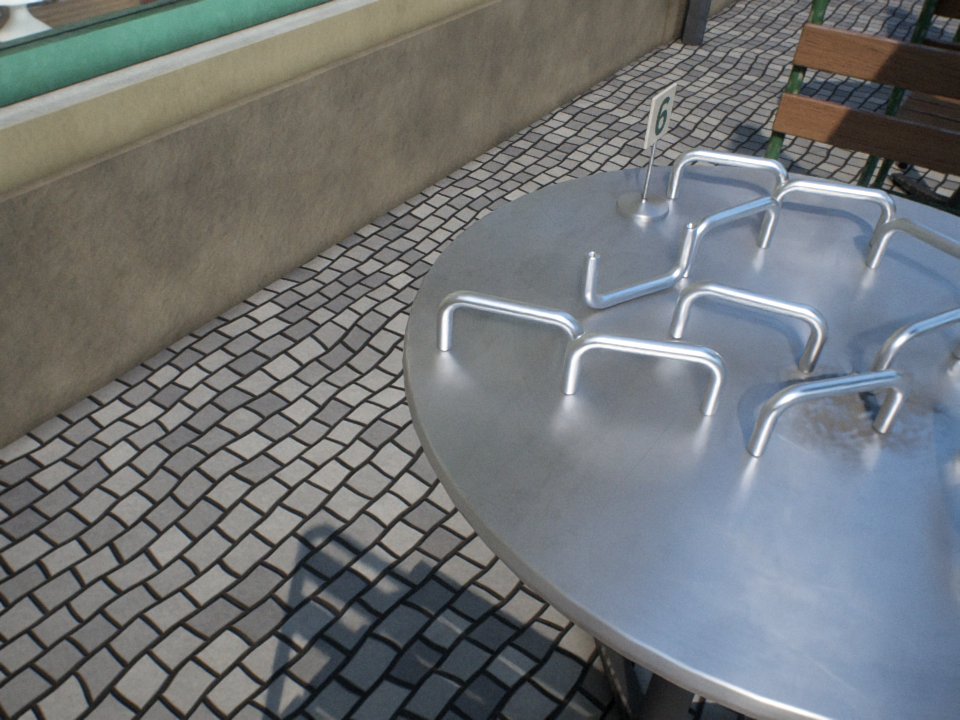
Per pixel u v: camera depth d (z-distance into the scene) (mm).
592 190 825
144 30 1536
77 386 1604
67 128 1406
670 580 463
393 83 2051
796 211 807
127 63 1534
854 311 677
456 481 515
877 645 436
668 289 692
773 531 493
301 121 1832
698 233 680
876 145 1204
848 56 1172
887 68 1154
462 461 528
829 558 479
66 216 1438
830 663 427
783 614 449
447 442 541
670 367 611
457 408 567
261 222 1853
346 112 1947
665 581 462
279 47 1732
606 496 510
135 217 1561
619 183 839
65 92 1438
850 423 571
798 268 726
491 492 509
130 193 1530
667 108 741
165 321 1729
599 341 548
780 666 424
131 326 1658
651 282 678
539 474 522
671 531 490
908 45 1130
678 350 542
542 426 557
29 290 1435
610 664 1176
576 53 2820
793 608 452
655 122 729
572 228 765
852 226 788
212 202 1707
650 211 781
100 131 1461
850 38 1161
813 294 694
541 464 529
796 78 1235
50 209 1407
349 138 1993
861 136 1209
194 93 1597
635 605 449
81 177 1432
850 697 412
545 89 2735
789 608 452
